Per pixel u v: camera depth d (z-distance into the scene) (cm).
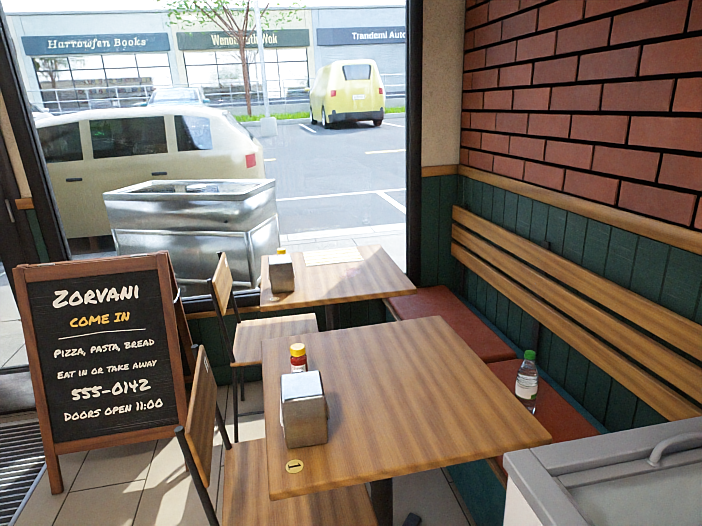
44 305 172.2
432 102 214.6
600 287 132.5
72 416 177.7
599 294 133.3
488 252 198.9
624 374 126.9
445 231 238.1
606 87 126.5
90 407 178.6
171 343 180.7
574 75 138.6
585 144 137.5
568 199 146.5
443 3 200.9
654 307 114.3
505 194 186.6
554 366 165.4
